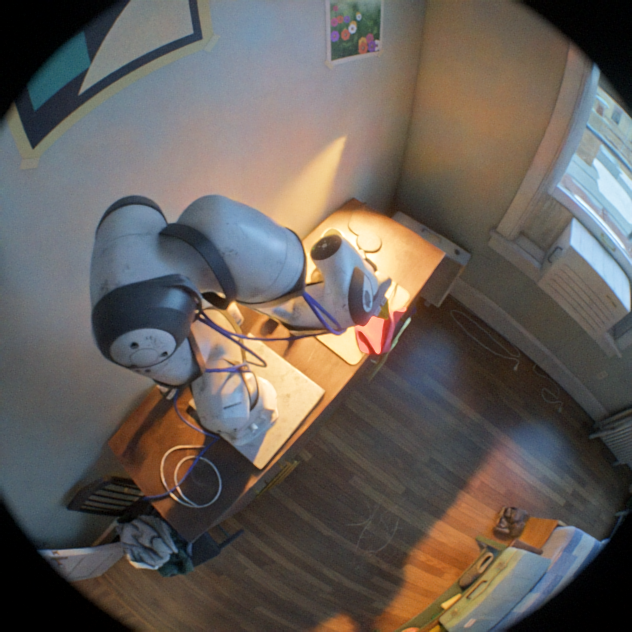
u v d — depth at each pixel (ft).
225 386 1.687
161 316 0.775
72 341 1.745
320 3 1.369
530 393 5.430
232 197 2.428
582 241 2.992
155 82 1.151
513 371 5.658
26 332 1.272
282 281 1.161
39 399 1.556
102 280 0.740
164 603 3.158
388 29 2.101
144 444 2.657
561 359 5.033
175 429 2.753
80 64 0.595
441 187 4.704
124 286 0.727
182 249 0.897
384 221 3.887
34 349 1.391
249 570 4.017
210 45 1.196
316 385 2.927
